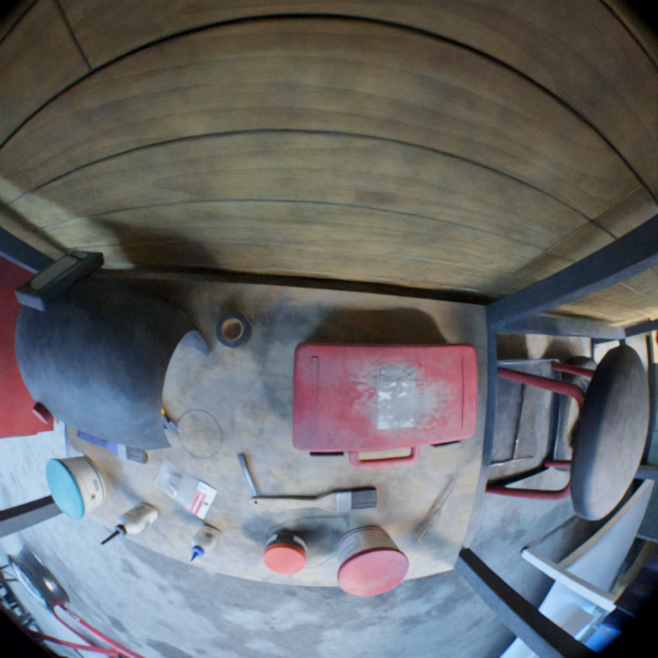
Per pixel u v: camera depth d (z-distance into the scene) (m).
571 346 0.624
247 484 0.335
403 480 0.346
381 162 0.185
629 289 0.274
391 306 0.419
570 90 0.059
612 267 0.148
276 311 0.408
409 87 0.110
